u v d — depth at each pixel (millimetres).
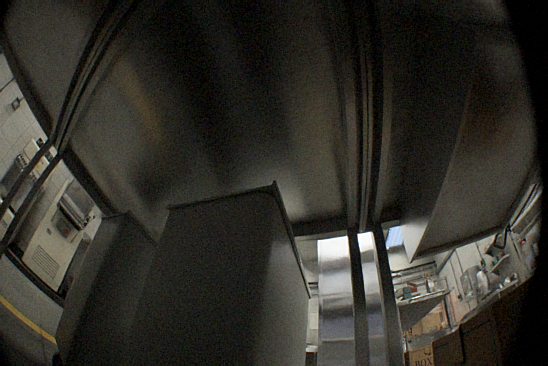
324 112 411
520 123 120
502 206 238
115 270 543
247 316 261
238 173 585
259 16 313
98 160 700
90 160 716
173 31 347
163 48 374
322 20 294
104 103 494
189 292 322
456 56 157
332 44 317
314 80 372
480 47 116
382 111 332
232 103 444
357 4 236
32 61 377
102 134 588
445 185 258
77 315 403
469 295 1835
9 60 322
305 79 375
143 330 306
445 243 382
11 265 679
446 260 3082
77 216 1786
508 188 203
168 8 315
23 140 1204
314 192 573
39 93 486
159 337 285
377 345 1146
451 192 278
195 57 383
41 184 567
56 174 1711
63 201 1685
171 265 382
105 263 516
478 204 268
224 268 323
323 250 1896
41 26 295
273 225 371
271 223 366
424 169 332
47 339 470
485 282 1480
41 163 1194
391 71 276
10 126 995
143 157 624
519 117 117
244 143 512
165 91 447
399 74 307
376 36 269
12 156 1048
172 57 387
